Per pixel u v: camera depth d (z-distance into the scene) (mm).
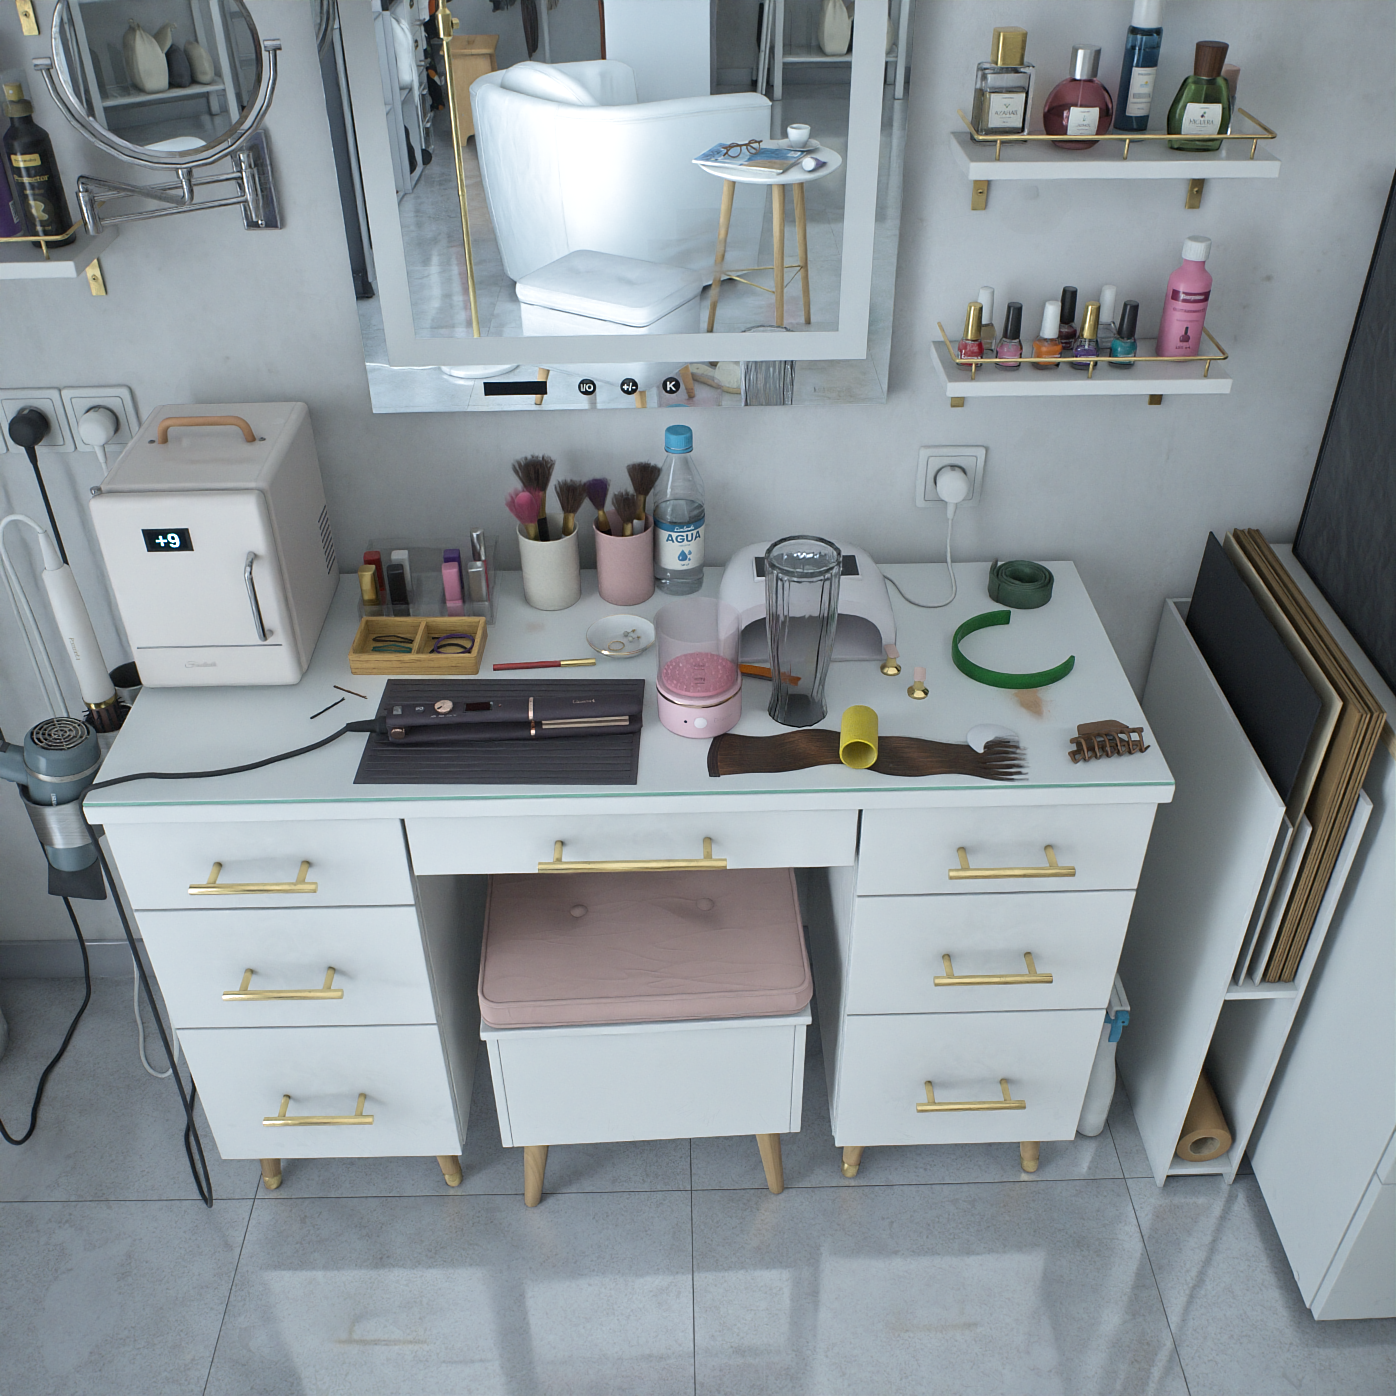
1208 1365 1714
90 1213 1899
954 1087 1758
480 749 1500
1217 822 1684
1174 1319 1764
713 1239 1864
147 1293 1803
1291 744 1525
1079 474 1758
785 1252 1848
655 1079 1732
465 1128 1842
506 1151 1980
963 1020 1681
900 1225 1879
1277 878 1611
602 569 1713
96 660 1569
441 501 1761
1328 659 1530
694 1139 1994
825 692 1584
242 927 1561
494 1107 2041
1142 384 1553
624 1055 1701
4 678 1908
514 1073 1710
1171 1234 1862
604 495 1685
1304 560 1761
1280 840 1562
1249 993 1686
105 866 1511
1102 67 1469
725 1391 1695
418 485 1747
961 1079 1748
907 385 1682
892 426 1714
